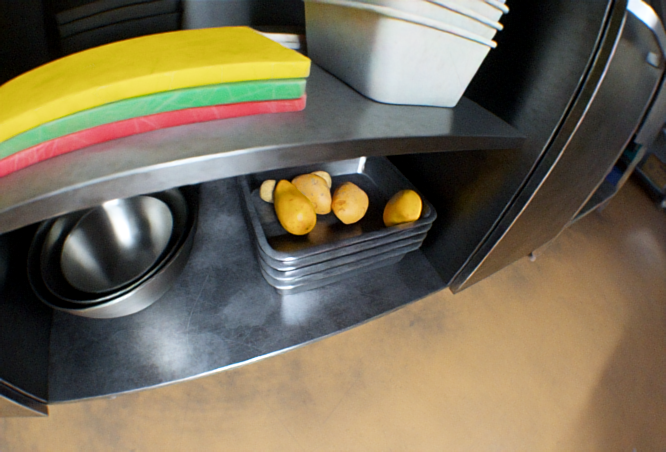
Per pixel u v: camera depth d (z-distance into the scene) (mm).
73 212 388
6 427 235
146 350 358
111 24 307
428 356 589
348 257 437
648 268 991
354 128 218
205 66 169
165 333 385
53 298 287
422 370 563
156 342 371
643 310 756
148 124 175
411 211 421
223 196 628
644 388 492
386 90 262
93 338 345
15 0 151
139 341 365
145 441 369
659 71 275
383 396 515
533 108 291
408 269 553
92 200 142
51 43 332
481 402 514
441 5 194
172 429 401
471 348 611
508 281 783
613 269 919
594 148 338
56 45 344
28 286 292
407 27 205
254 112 211
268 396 487
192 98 175
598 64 193
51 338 317
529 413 490
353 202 470
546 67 252
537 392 529
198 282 462
